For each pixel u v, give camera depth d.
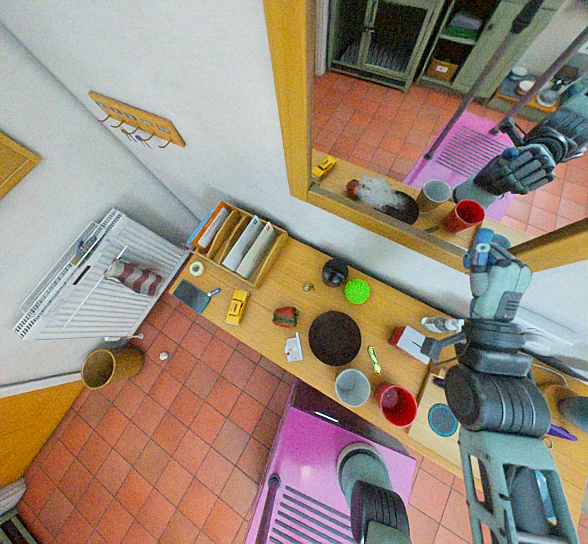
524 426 0.223
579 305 0.390
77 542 1.218
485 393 0.234
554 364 0.672
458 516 1.127
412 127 0.264
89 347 1.312
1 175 0.679
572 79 0.164
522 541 0.187
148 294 1.244
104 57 0.467
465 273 0.456
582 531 1.062
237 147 0.526
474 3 0.157
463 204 0.323
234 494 1.241
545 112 0.188
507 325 0.249
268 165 0.528
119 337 1.369
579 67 0.157
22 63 0.622
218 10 0.265
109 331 1.246
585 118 0.178
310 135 0.361
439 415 0.619
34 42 0.560
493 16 0.158
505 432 0.230
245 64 0.315
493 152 0.240
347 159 0.367
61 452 1.377
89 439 1.391
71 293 0.956
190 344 1.537
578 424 0.530
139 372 1.503
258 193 0.703
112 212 1.026
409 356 0.674
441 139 0.258
